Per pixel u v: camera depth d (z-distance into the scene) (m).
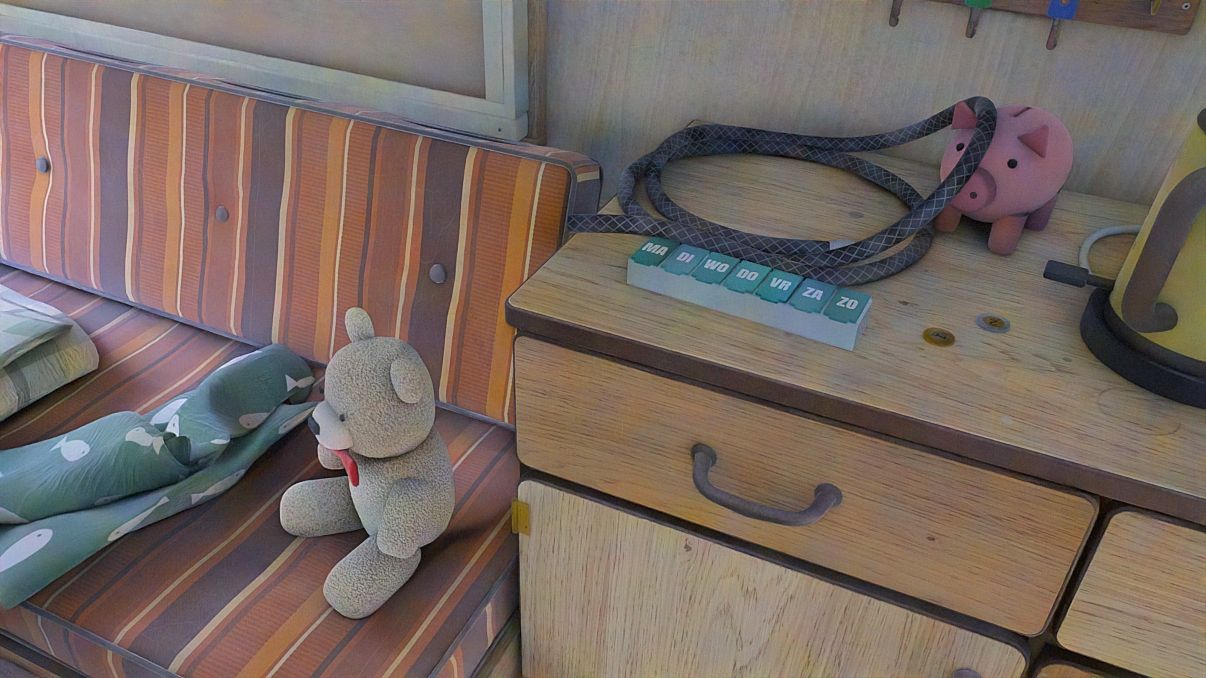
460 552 0.942
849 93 0.970
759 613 0.781
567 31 1.067
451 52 1.084
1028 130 0.771
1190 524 0.581
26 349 1.080
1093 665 0.672
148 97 1.154
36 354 1.135
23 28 1.343
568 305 0.721
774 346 0.683
